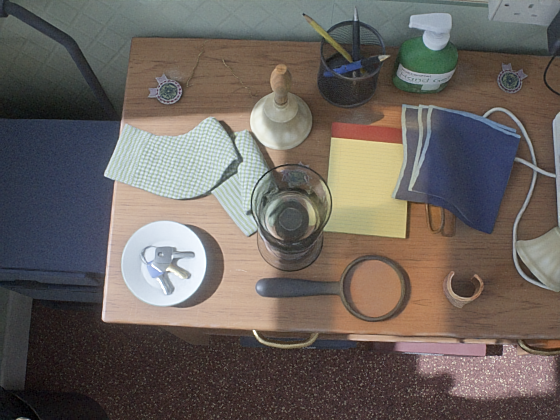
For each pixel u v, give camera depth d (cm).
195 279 91.3
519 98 99.4
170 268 91.9
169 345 168.0
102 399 164.9
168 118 98.5
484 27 98.2
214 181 94.7
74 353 167.4
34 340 168.1
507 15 88.7
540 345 151.4
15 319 159.3
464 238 94.5
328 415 164.3
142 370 166.6
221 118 98.5
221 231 94.7
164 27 102.6
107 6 96.9
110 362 167.0
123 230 94.7
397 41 103.8
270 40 101.5
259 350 167.8
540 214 95.4
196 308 92.3
